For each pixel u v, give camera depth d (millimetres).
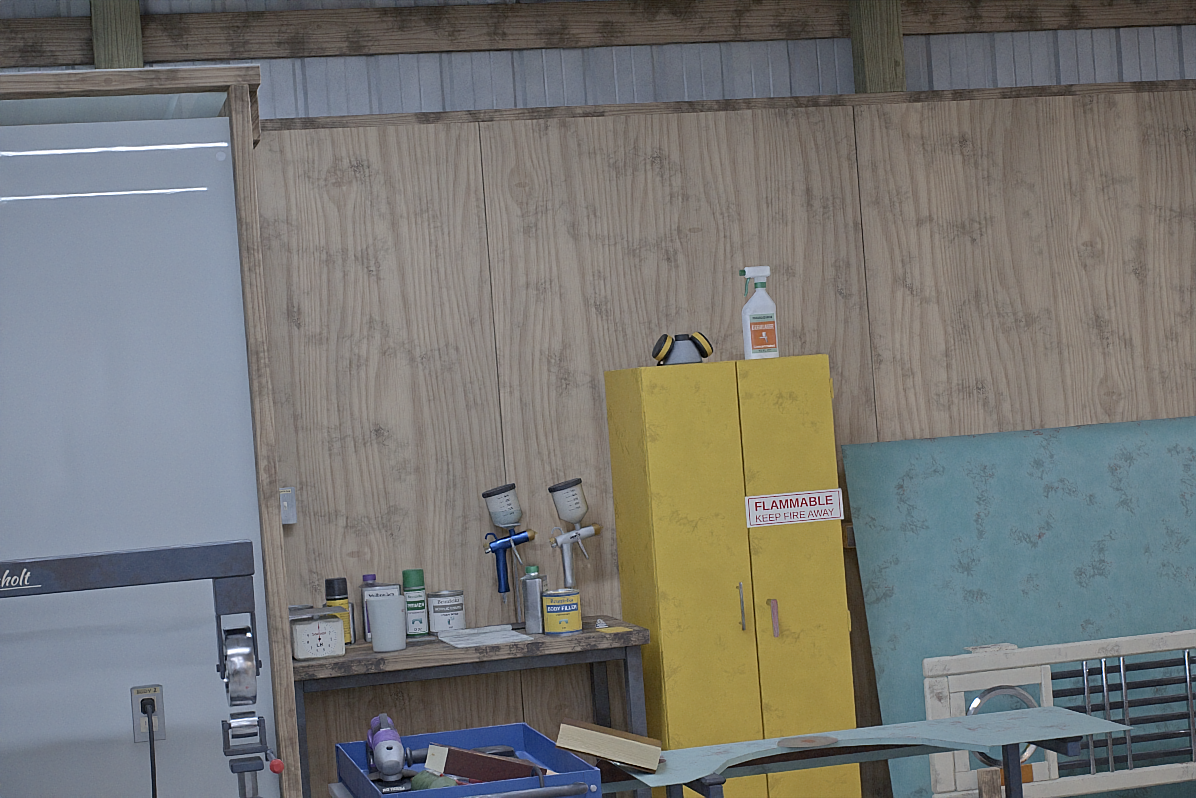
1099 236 7140
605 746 4540
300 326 6511
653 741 4623
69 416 4393
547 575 6681
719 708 6327
